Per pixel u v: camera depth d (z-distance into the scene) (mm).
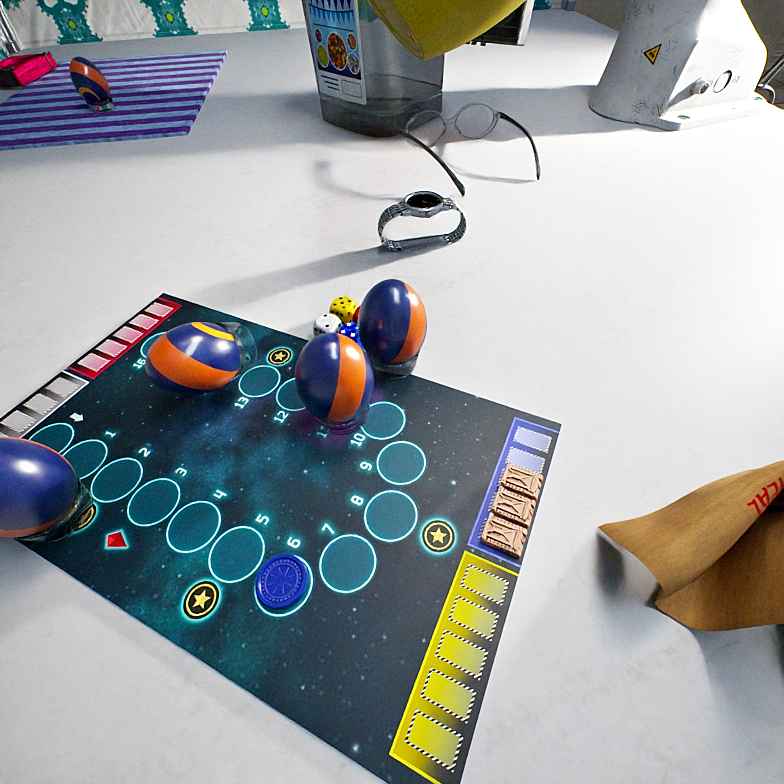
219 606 191
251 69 759
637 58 508
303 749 160
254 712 167
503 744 159
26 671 179
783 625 182
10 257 385
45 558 207
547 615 186
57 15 890
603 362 281
